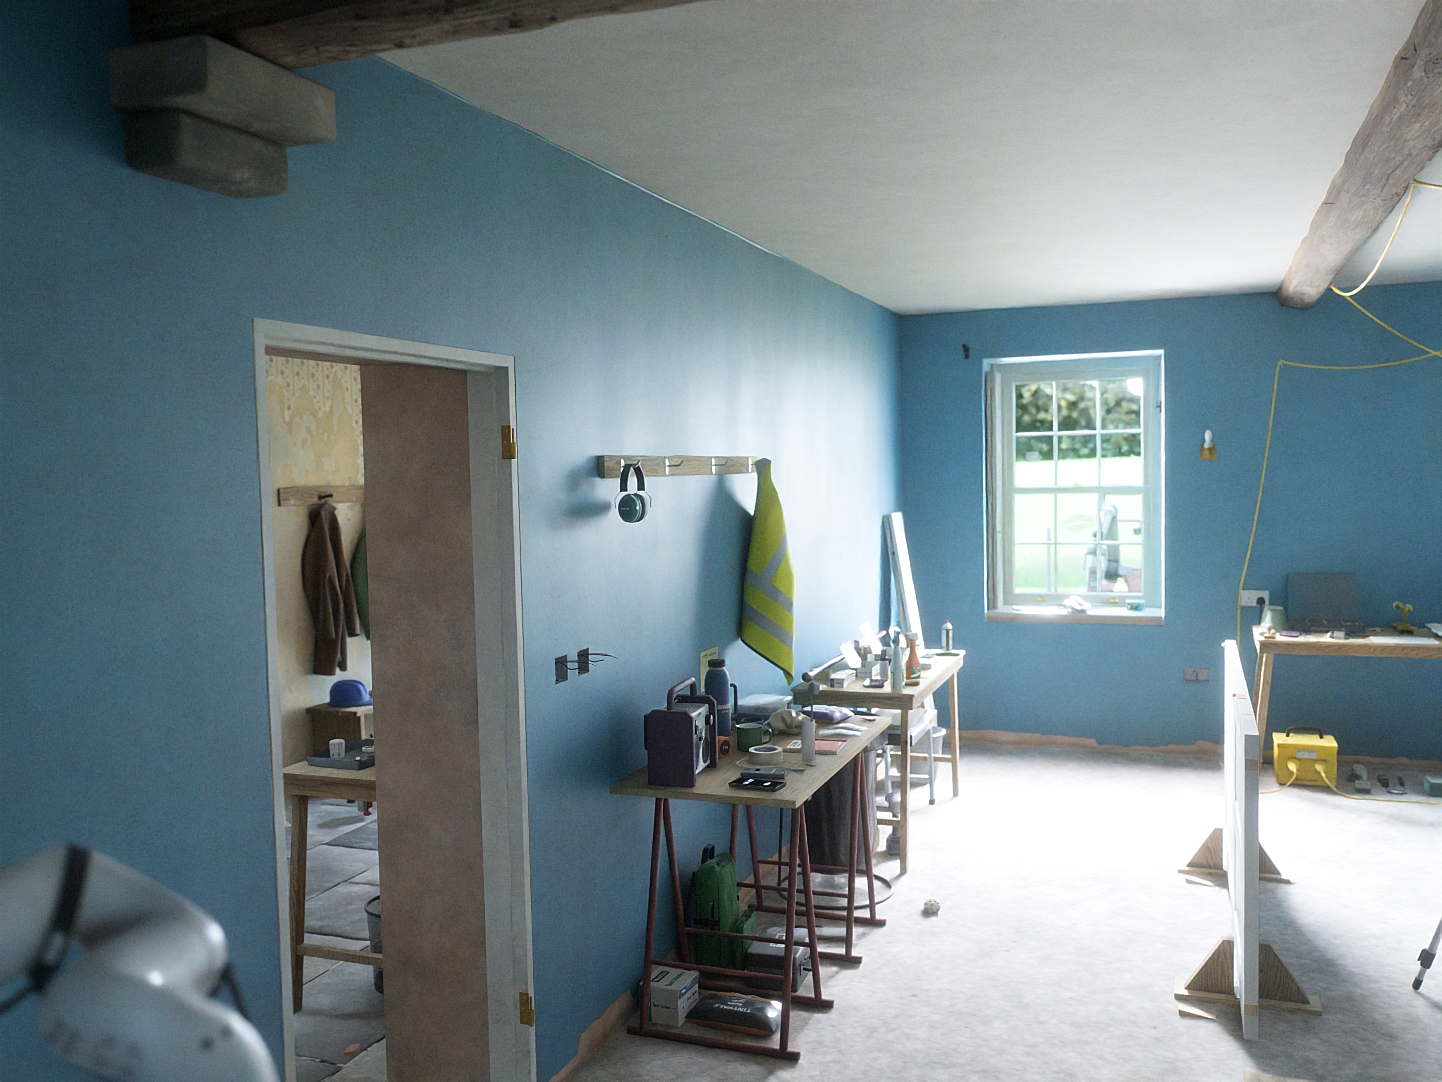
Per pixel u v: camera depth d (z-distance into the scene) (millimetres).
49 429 1964
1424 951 4049
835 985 4216
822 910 4929
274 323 2448
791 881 3780
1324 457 6991
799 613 5755
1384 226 5089
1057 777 6917
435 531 3443
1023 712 7673
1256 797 3662
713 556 4712
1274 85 3117
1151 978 4216
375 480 3504
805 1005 4065
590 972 3740
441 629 3456
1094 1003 4032
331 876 5486
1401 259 5967
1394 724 6947
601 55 2780
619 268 3934
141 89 2051
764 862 4854
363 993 4239
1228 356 7136
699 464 4523
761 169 3878
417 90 2902
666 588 4287
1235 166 3978
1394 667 6930
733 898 4357
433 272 2964
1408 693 6913
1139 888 5101
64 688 1990
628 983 3994
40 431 1948
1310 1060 3621
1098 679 7502
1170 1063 3621
